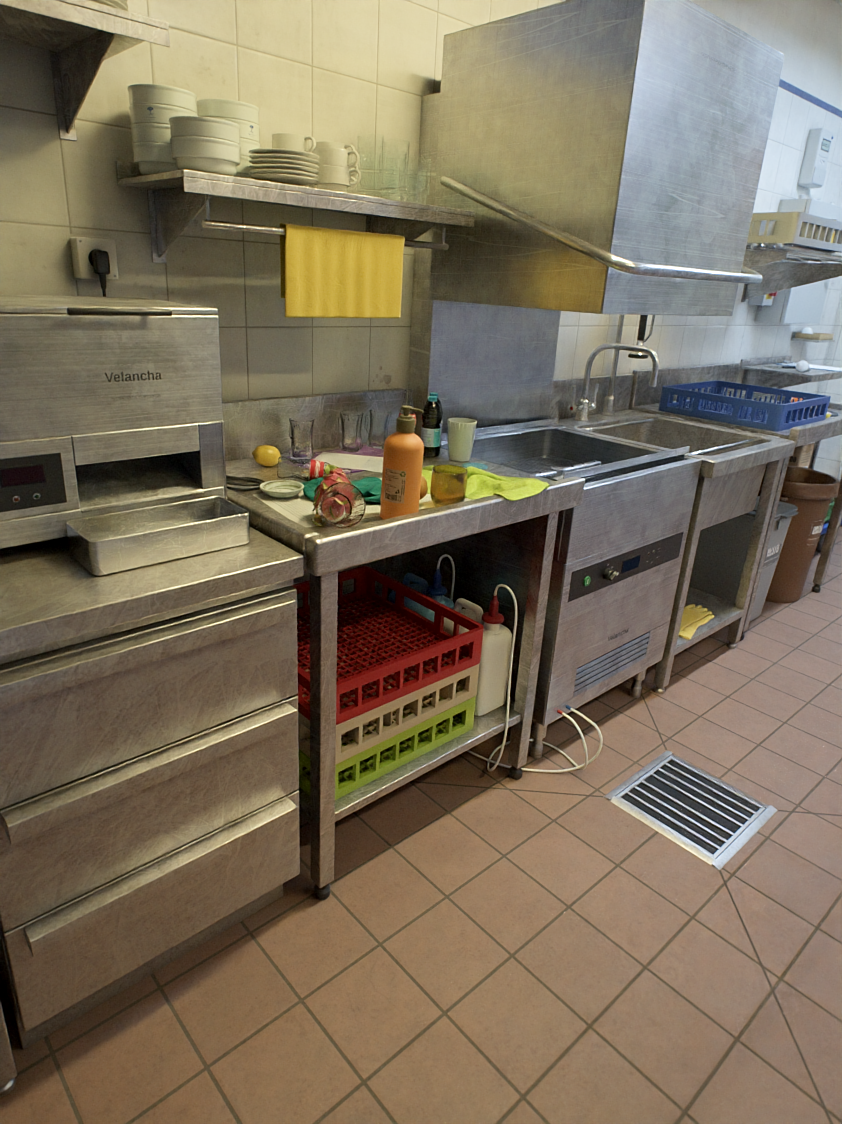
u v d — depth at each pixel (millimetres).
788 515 2909
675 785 2076
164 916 1326
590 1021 1396
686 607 2782
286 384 1933
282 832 1470
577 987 1463
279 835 1466
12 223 1411
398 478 1417
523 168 1725
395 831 1848
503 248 1818
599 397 2905
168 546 1195
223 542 1263
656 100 1547
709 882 1742
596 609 2055
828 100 3464
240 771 1343
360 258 1633
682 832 1897
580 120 1589
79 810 1100
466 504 1499
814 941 1597
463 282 1940
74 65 1331
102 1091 1234
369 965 1485
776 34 2996
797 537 3227
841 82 3496
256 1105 1225
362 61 1799
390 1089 1261
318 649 1393
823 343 4323
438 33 1920
